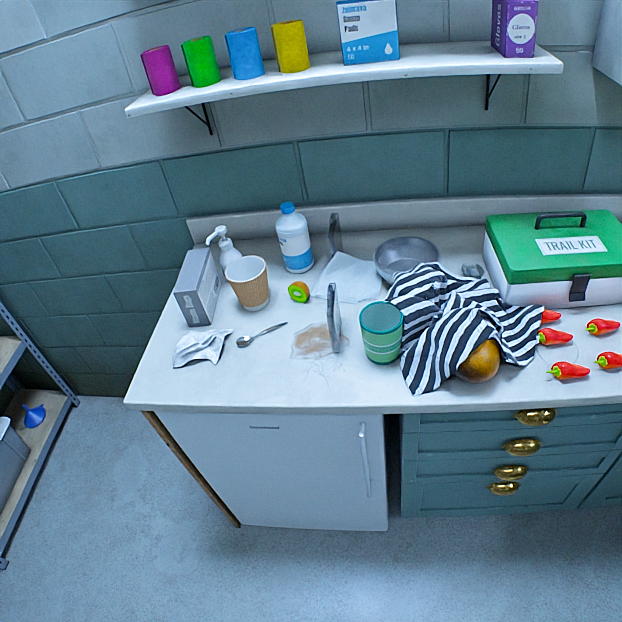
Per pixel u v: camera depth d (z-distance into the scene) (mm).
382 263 1152
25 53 987
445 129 1076
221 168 1214
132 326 1743
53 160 1222
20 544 1623
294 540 1545
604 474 1133
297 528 1577
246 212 1303
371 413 889
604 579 1247
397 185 1204
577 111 983
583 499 1268
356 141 1124
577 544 1349
